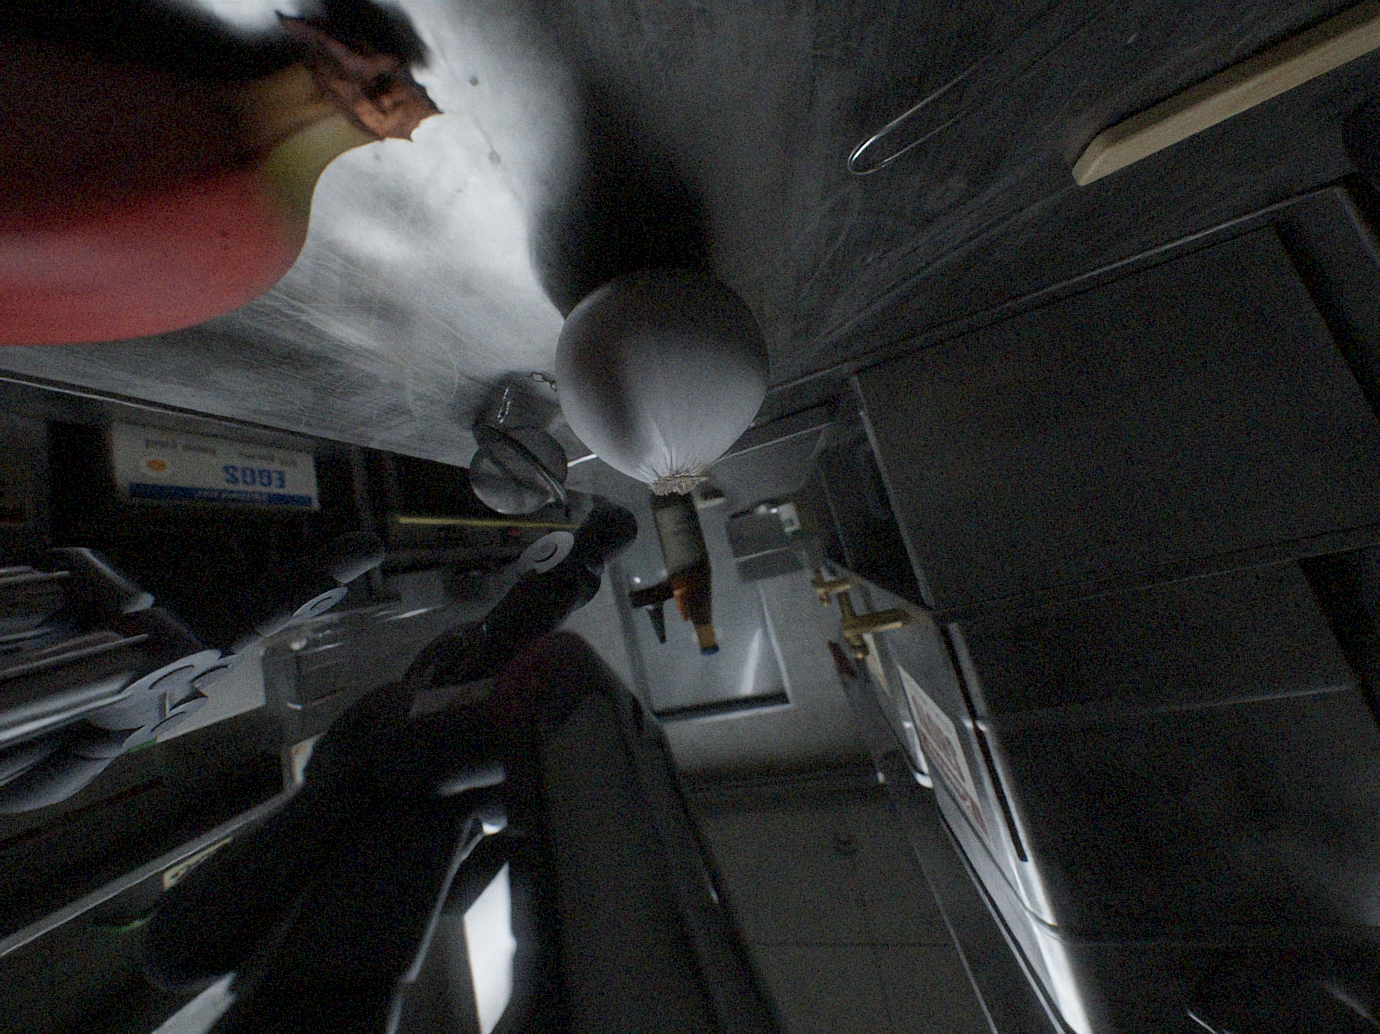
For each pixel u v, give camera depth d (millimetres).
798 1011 1117
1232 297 217
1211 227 205
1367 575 240
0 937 649
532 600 88
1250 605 231
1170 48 101
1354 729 216
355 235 93
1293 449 206
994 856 300
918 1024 1021
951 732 316
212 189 60
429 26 64
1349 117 145
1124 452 226
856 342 224
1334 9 102
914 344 250
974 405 249
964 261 172
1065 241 177
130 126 54
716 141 94
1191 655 237
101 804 901
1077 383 234
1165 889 233
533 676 54
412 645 1706
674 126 88
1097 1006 239
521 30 67
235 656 120
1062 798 250
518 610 86
